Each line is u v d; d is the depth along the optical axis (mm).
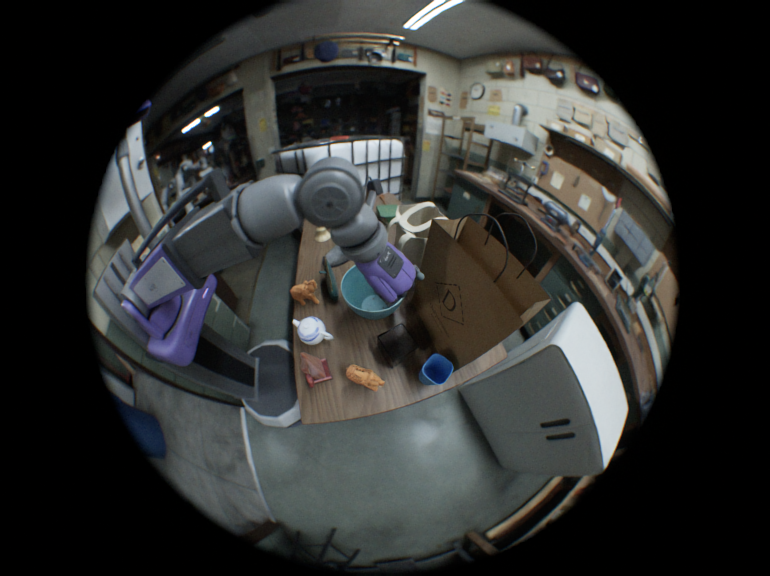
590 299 547
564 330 360
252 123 1176
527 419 411
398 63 1020
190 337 244
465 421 817
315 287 518
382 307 554
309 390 372
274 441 652
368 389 388
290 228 155
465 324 318
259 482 359
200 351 396
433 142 2119
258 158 1595
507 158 1366
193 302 284
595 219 600
